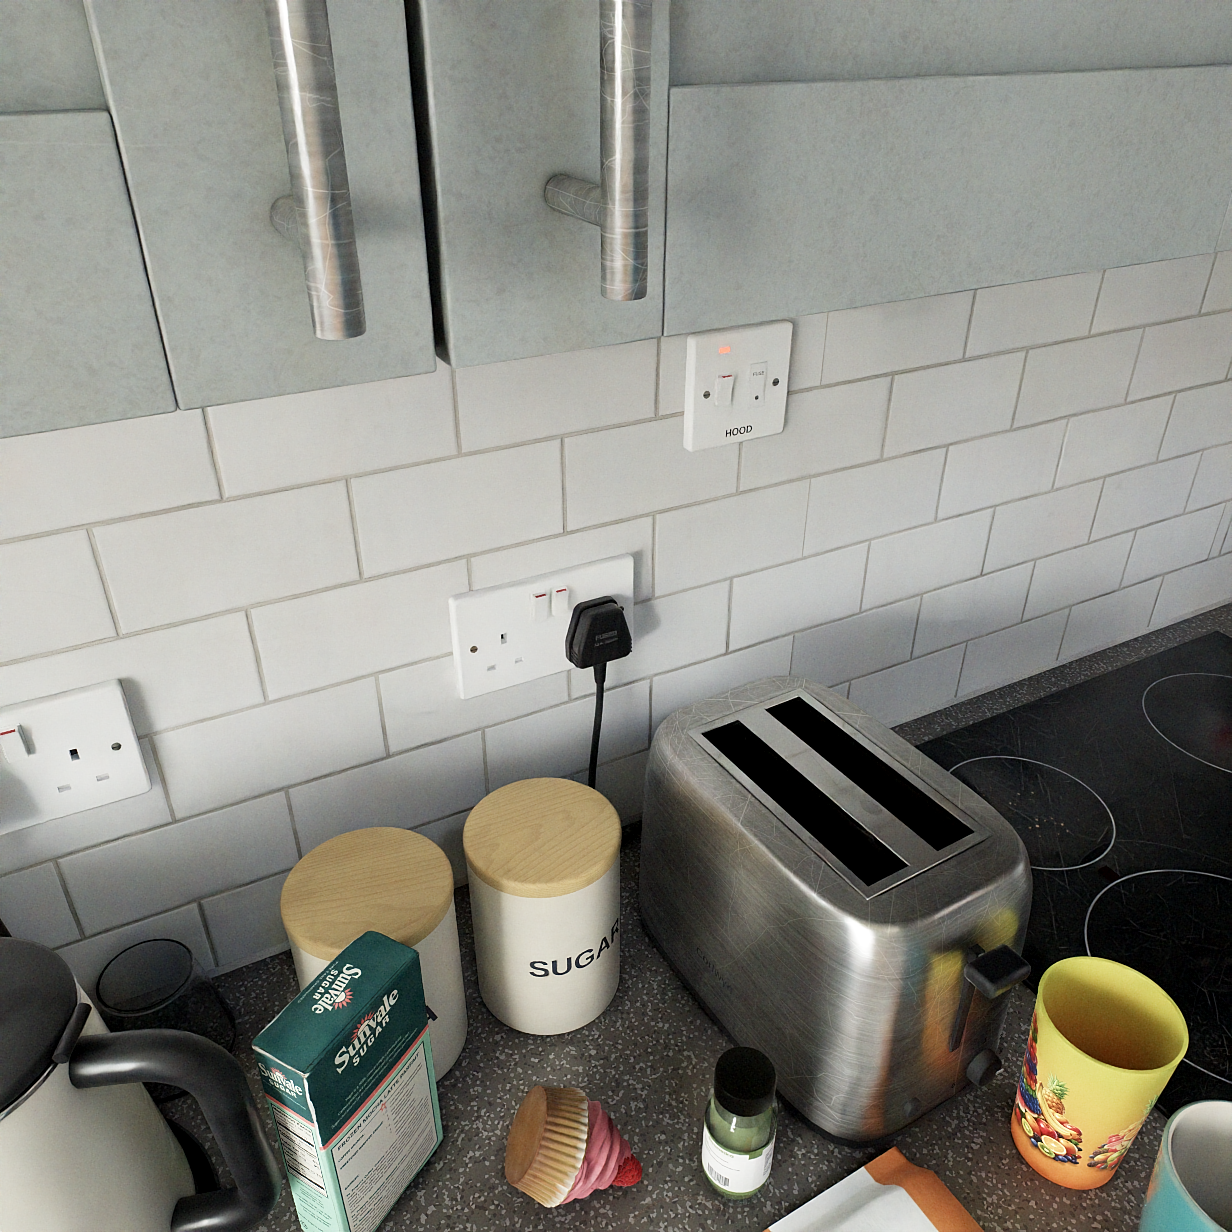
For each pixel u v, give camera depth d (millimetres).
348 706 721
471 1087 691
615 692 836
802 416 796
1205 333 988
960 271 364
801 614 899
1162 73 367
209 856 723
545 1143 594
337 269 221
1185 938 792
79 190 230
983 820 640
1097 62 360
